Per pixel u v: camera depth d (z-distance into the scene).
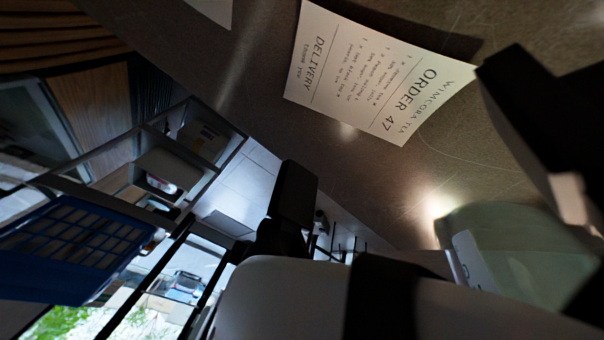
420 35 0.099
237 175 2.015
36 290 0.673
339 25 0.103
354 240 2.370
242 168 1.882
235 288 0.064
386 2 0.094
